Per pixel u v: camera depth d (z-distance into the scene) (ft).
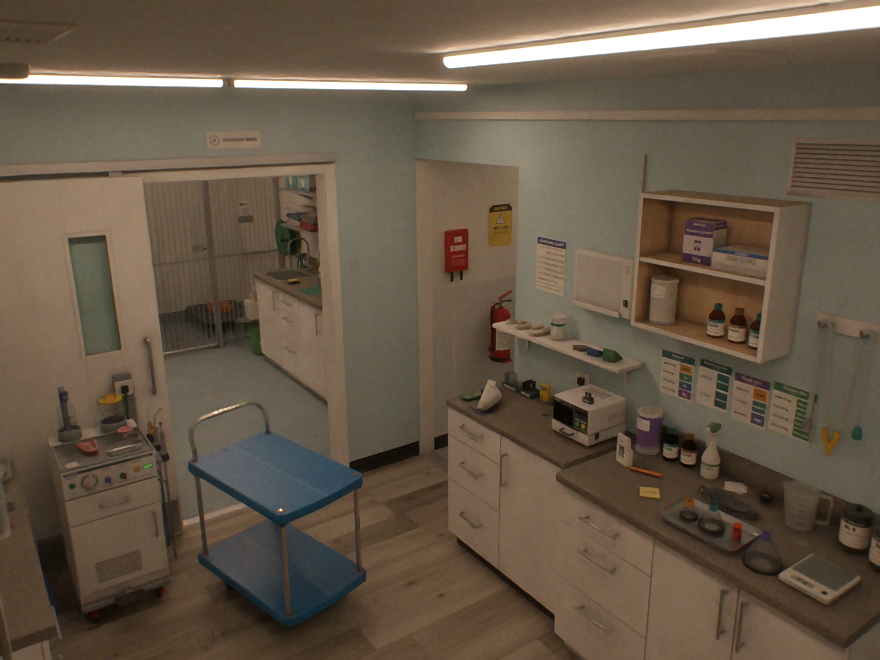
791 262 8.378
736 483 9.590
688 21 3.922
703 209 9.526
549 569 11.005
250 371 22.606
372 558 13.077
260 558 12.059
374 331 15.529
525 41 4.934
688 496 9.328
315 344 19.606
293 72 8.480
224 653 10.824
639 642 9.263
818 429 8.744
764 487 9.411
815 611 7.196
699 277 9.748
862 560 8.003
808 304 8.589
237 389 21.138
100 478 10.872
